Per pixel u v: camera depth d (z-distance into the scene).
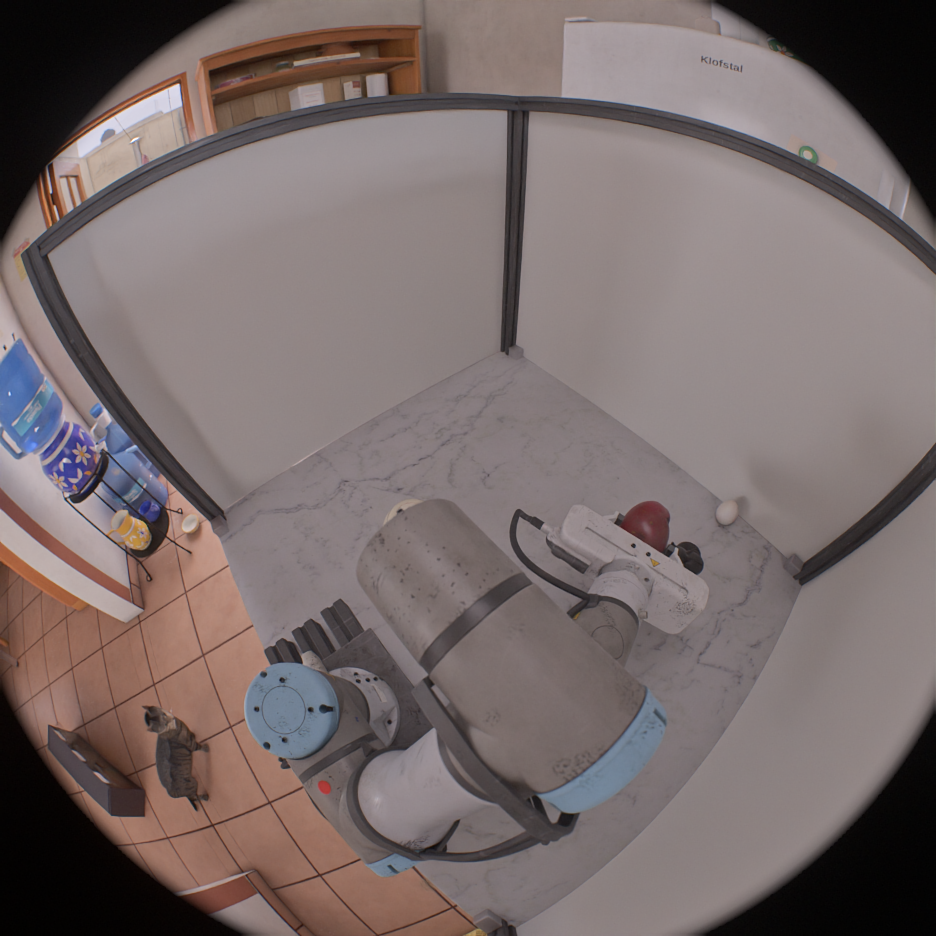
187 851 0.602
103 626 1.179
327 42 0.782
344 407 0.731
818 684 0.280
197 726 0.995
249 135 0.285
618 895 0.210
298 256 0.472
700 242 0.433
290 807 0.858
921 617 0.162
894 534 0.302
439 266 0.659
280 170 0.364
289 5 0.632
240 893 0.465
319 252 0.491
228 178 0.325
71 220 0.187
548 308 0.773
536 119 0.488
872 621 0.253
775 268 0.362
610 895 0.218
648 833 0.305
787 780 0.196
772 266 0.364
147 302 0.351
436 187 0.535
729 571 0.565
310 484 0.699
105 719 0.888
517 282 0.785
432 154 0.484
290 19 0.722
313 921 0.525
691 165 0.364
